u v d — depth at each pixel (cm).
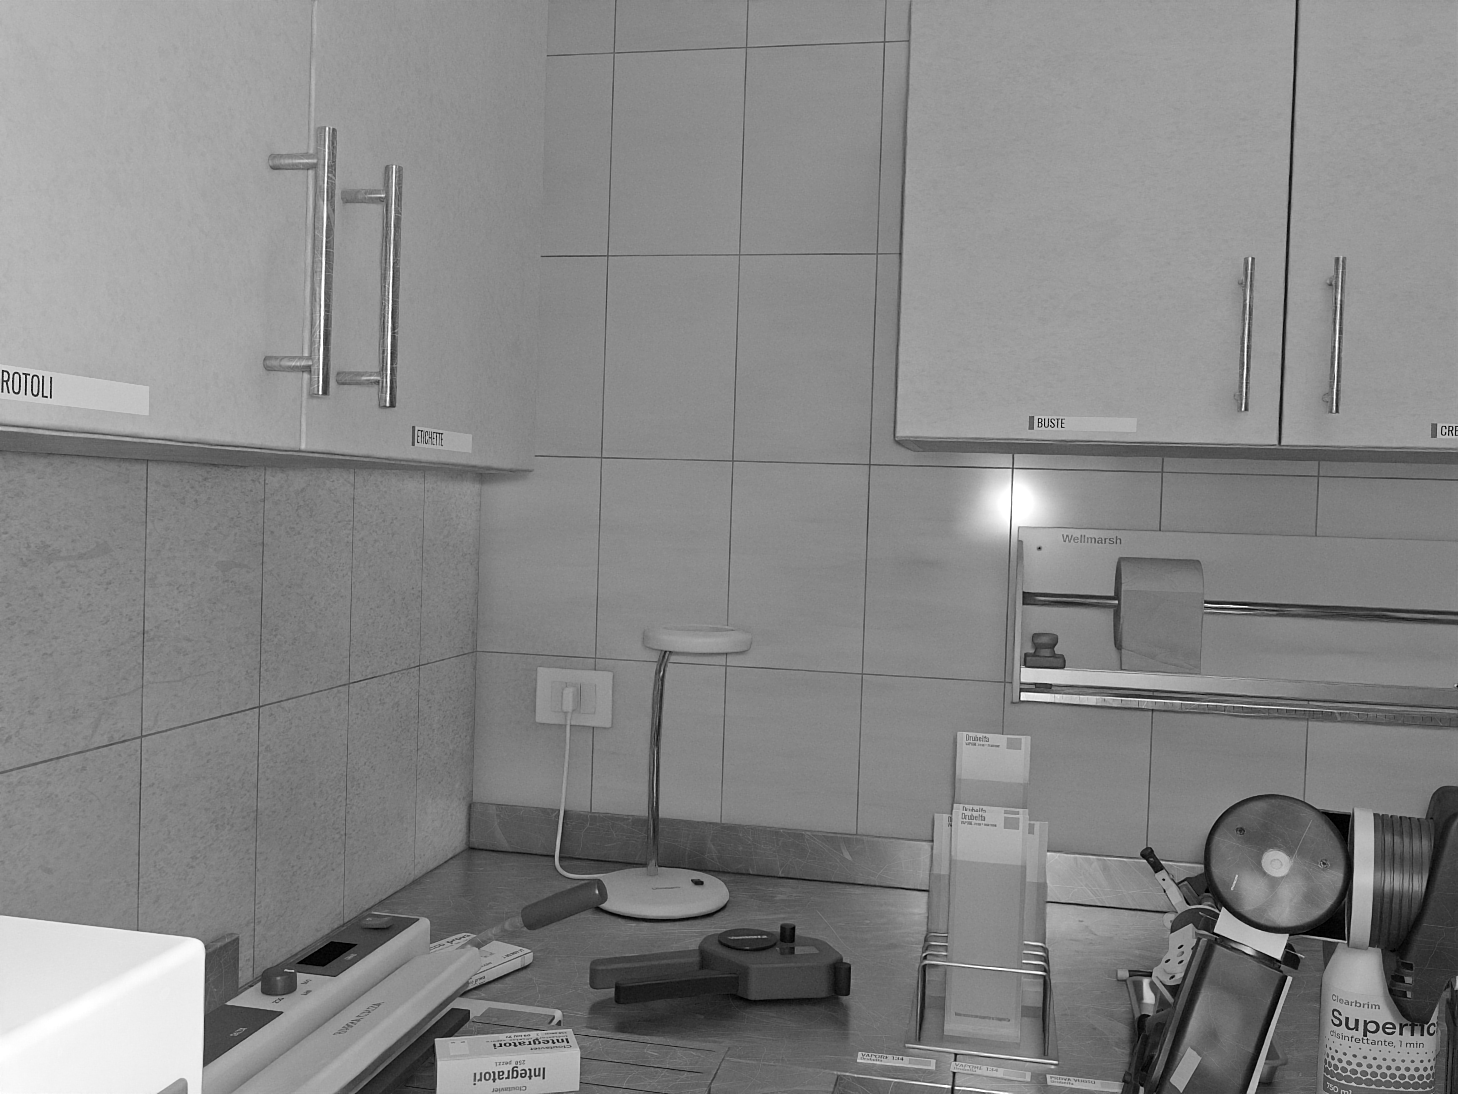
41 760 110.8
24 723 108.7
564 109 197.5
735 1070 125.1
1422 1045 117.2
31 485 108.5
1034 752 184.7
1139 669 166.0
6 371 62.4
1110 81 150.4
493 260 120.2
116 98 69.3
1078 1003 145.2
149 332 72.7
